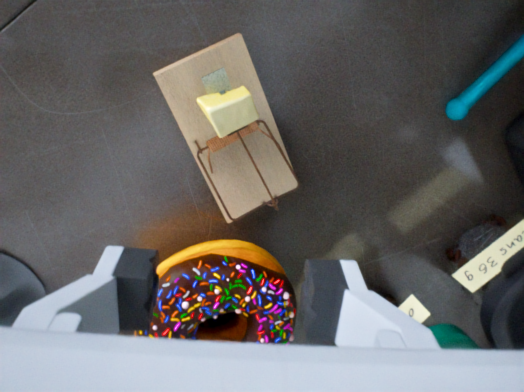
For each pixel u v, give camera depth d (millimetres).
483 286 355
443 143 327
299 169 298
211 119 238
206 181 276
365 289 125
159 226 282
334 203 317
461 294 401
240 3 246
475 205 362
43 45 224
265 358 87
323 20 264
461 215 361
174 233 287
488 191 361
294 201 306
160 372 81
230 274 263
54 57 227
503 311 297
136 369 81
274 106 275
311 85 277
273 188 289
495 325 302
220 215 293
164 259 292
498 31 305
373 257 349
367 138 305
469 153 339
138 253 132
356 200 322
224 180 276
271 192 290
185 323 262
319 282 127
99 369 80
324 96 283
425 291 383
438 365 88
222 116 239
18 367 78
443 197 348
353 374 85
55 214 259
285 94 274
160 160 266
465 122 326
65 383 77
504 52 301
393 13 276
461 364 89
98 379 78
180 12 238
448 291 393
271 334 285
